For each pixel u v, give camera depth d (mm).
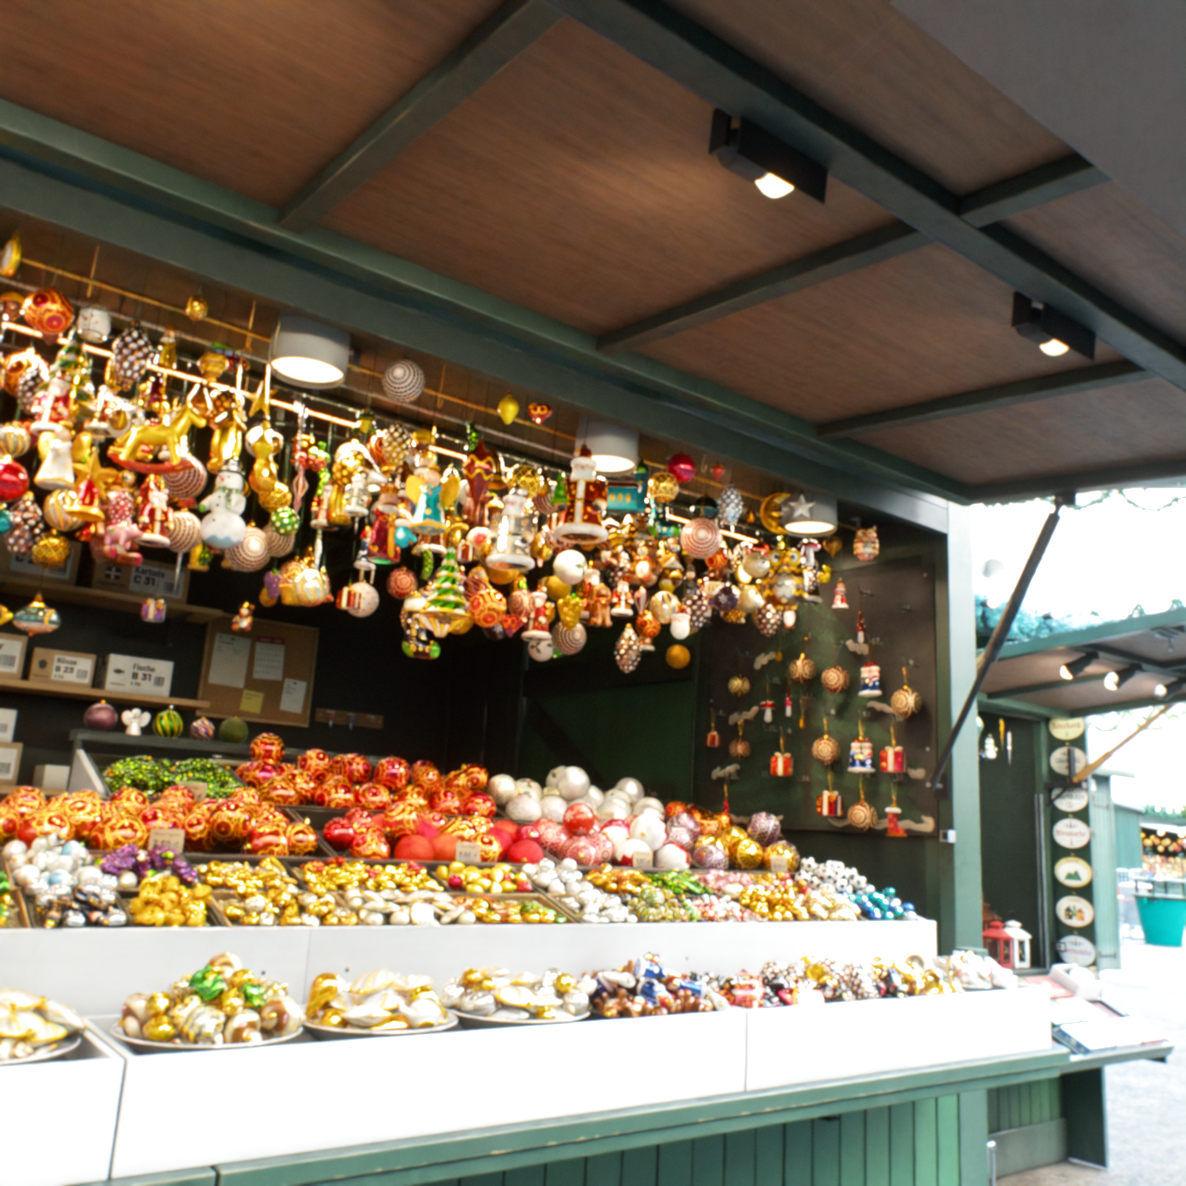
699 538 2040
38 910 1301
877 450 2204
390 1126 1212
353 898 1580
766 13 949
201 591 3853
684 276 1503
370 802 2103
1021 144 1096
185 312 1676
